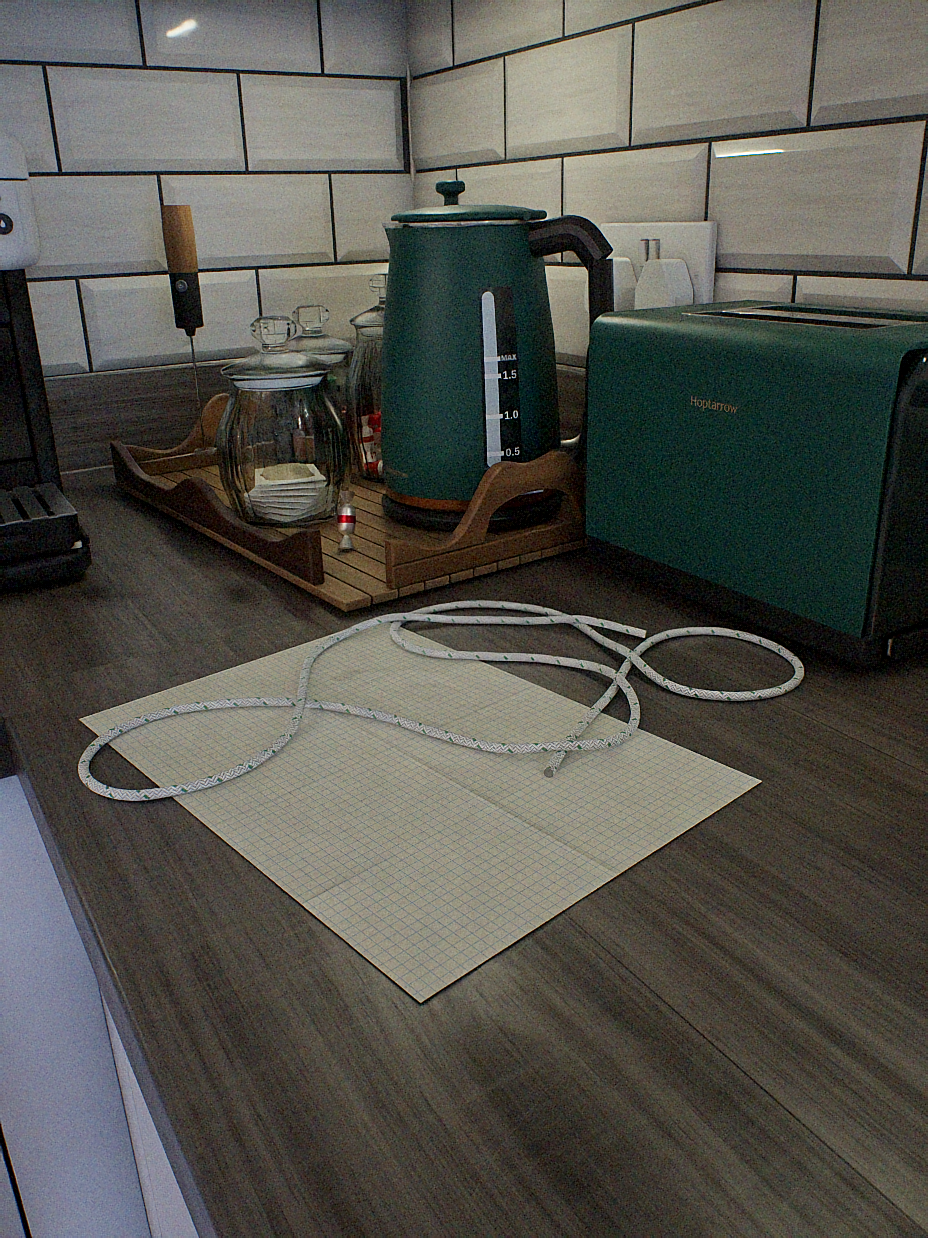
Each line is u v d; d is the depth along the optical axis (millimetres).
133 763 507
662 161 876
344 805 465
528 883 407
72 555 762
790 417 571
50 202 1037
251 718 549
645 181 898
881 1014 336
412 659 617
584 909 391
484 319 767
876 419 523
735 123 802
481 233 753
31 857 617
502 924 383
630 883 406
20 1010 645
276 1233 268
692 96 831
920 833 432
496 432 793
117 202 1071
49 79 1008
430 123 1175
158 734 535
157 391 1143
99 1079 692
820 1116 298
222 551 835
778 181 777
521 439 804
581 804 460
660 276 857
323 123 1159
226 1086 315
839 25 704
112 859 431
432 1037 332
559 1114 302
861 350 527
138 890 410
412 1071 319
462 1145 293
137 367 1139
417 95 1186
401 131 1215
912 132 678
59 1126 687
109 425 1127
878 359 517
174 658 631
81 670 617
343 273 1227
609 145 934
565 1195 277
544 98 991
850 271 745
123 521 929
